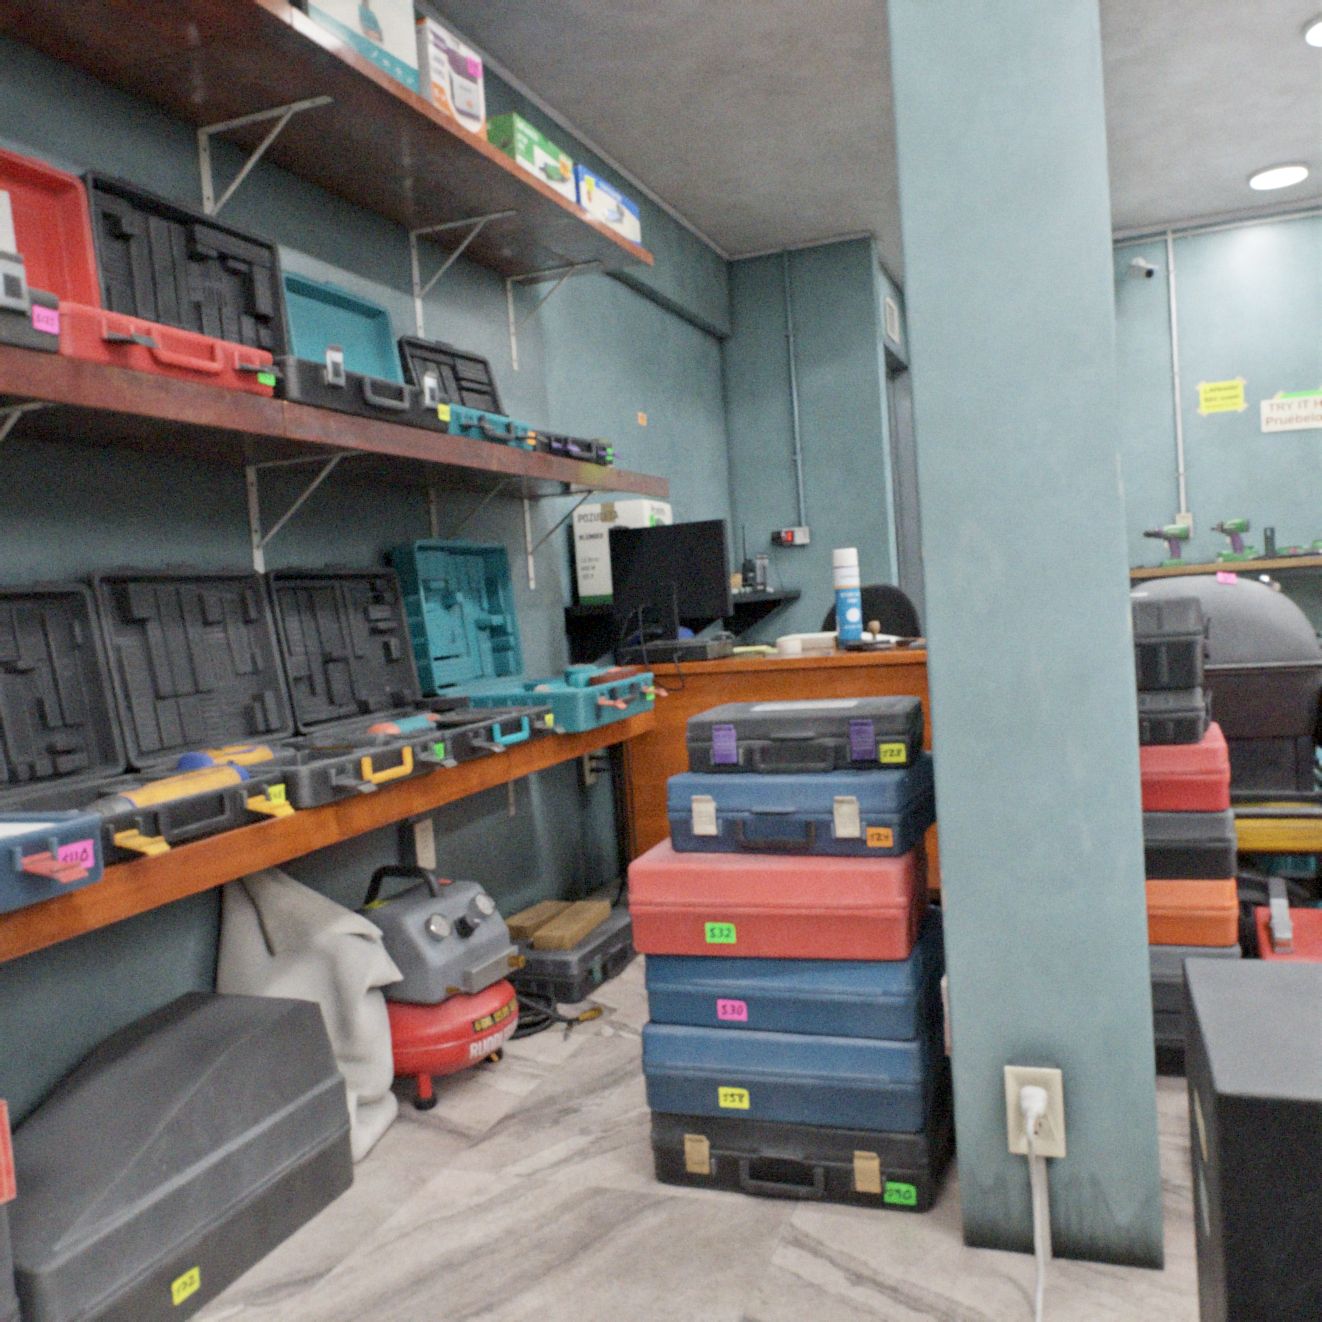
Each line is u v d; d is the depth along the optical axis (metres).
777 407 5.285
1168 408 5.914
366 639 2.534
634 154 4.022
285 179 2.407
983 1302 1.500
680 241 4.722
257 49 1.894
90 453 1.906
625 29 3.140
